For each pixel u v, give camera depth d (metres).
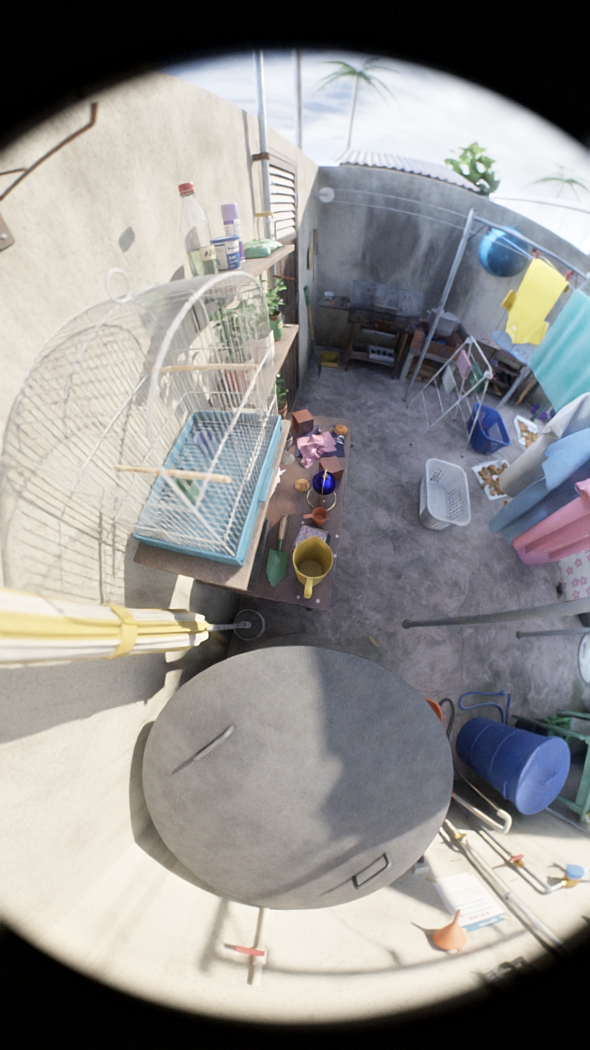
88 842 0.262
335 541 0.978
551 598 1.576
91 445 0.363
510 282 1.342
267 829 0.373
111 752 0.444
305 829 0.370
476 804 0.822
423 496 1.811
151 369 0.410
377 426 2.252
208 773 0.450
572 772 0.789
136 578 0.571
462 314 1.911
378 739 0.486
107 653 0.297
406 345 2.279
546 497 0.614
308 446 1.110
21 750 0.203
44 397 0.241
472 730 1.173
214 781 0.438
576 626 1.454
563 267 0.884
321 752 0.467
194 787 0.435
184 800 0.421
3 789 0.137
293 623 1.617
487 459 2.121
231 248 0.386
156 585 0.669
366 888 0.308
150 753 0.491
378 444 2.164
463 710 1.331
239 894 0.305
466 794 0.944
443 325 1.826
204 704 0.541
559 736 1.076
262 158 0.330
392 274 1.765
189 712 0.534
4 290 0.108
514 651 1.451
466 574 1.700
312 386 2.491
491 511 1.899
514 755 0.757
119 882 0.250
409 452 2.131
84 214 0.131
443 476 1.888
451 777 0.450
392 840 0.364
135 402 0.444
